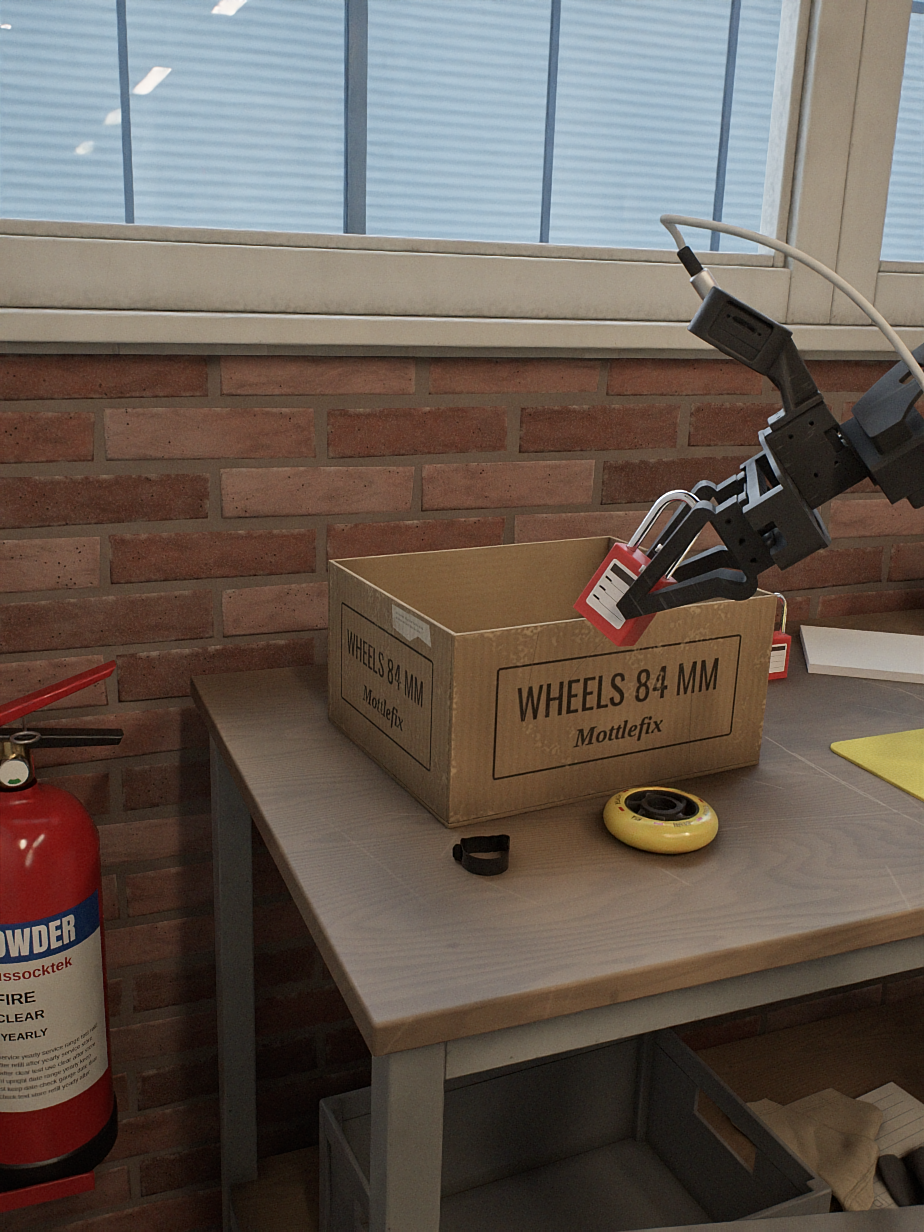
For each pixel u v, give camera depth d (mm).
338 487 1238
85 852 1090
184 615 1212
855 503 1504
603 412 1332
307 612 1261
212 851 1297
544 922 741
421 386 1244
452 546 1305
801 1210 1072
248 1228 1231
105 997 1157
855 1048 1558
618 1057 1333
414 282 1239
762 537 598
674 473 1389
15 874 1043
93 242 1112
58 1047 1103
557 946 715
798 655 1299
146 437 1150
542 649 859
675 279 1353
